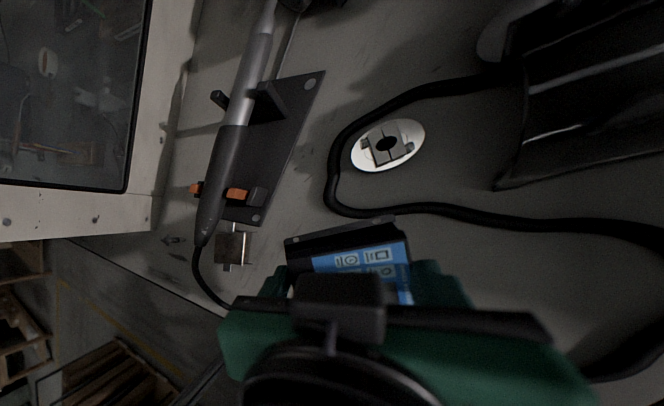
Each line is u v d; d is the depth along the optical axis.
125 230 0.395
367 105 0.226
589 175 0.160
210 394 1.487
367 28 0.216
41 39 0.608
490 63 0.177
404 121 0.198
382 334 0.091
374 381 0.075
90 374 1.786
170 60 0.314
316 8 0.237
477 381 0.074
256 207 0.313
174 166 0.399
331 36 0.234
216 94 0.237
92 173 0.568
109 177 0.525
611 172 0.154
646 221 0.150
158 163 0.383
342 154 0.246
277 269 0.203
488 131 0.183
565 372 0.067
